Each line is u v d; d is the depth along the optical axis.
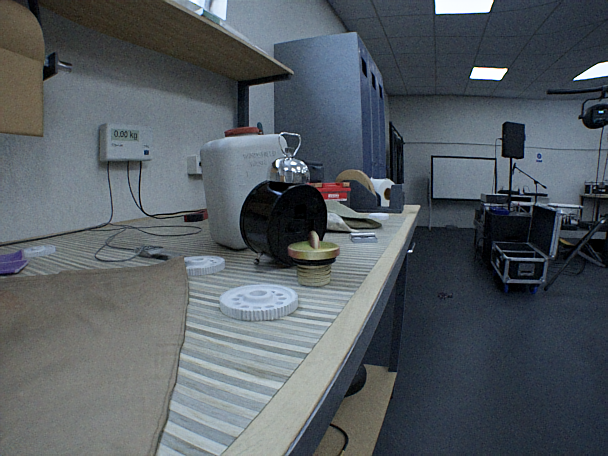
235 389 0.156
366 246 0.509
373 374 1.310
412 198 6.603
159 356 0.179
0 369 0.144
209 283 0.336
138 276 0.345
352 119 1.656
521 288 2.575
